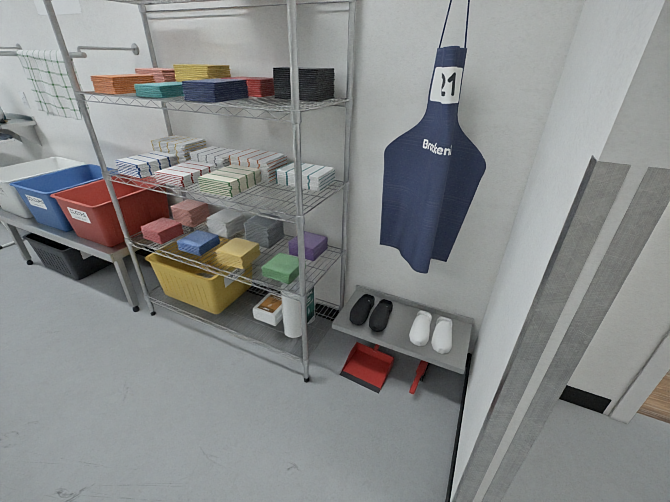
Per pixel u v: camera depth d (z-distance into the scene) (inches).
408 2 45.79
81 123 89.58
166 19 63.67
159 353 71.61
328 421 58.78
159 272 74.13
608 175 19.36
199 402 61.64
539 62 42.60
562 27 40.21
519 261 37.98
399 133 54.24
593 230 20.94
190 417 59.07
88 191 80.01
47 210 78.84
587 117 24.13
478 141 49.73
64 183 89.53
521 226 43.40
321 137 60.63
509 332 33.16
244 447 54.68
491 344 43.51
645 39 16.73
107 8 68.59
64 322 79.43
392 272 67.19
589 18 32.90
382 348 73.72
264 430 57.21
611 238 20.76
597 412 61.01
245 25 57.38
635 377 55.35
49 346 72.88
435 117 48.34
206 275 81.81
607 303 22.52
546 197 31.74
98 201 82.41
